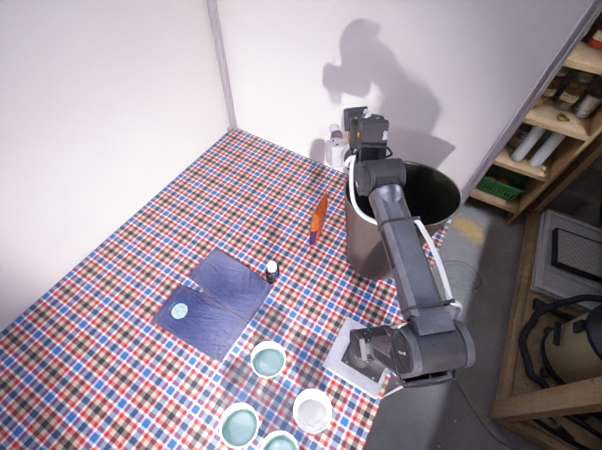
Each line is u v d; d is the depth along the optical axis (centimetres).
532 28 61.3
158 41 84.3
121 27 74.5
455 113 80.3
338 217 104.8
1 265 74.2
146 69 84.8
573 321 144.2
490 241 211.1
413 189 83.4
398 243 45.8
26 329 81.8
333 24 80.2
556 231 191.7
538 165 186.2
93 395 73.6
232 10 92.1
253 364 73.7
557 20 58.7
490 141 80.8
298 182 113.3
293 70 96.0
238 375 76.8
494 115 75.9
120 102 82.4
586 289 175.2
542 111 169.3
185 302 86.6
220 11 94.4
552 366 148.6
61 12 63.2
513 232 215.7
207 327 82.9
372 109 91.6
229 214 104.4
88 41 69.7
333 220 104.0
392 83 83.2
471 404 155.9
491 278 195.5
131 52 79.2
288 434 65.4
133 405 72.7
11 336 80.7
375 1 71.7
